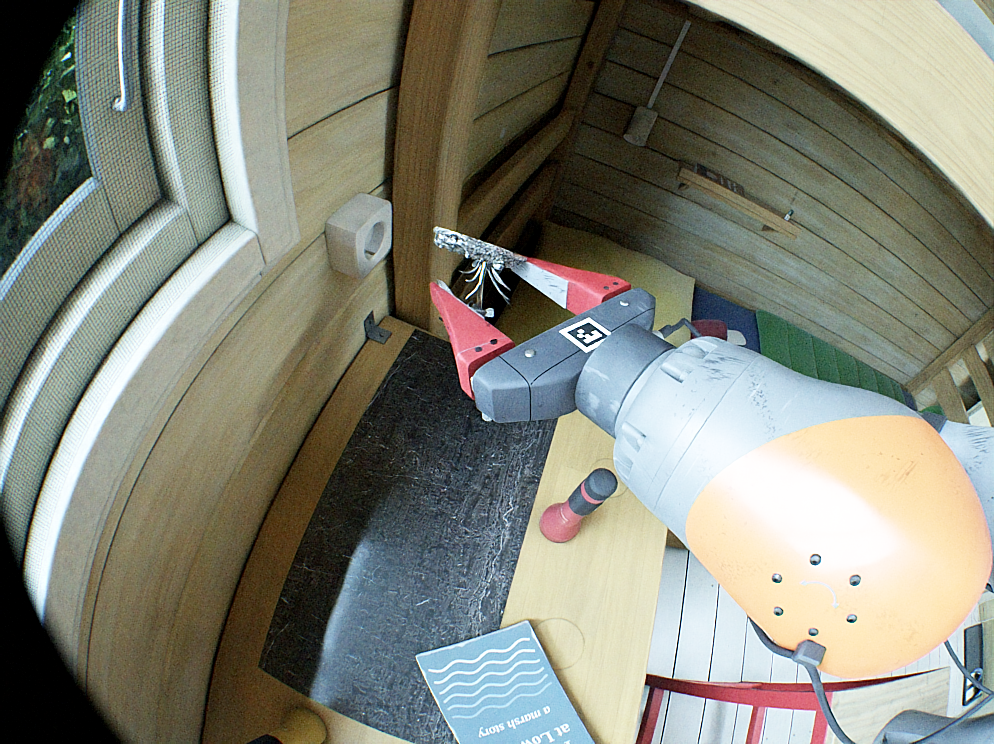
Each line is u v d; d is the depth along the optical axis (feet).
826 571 0.375
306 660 0.735
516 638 1.041
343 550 1.046
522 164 2.491
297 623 0.804
